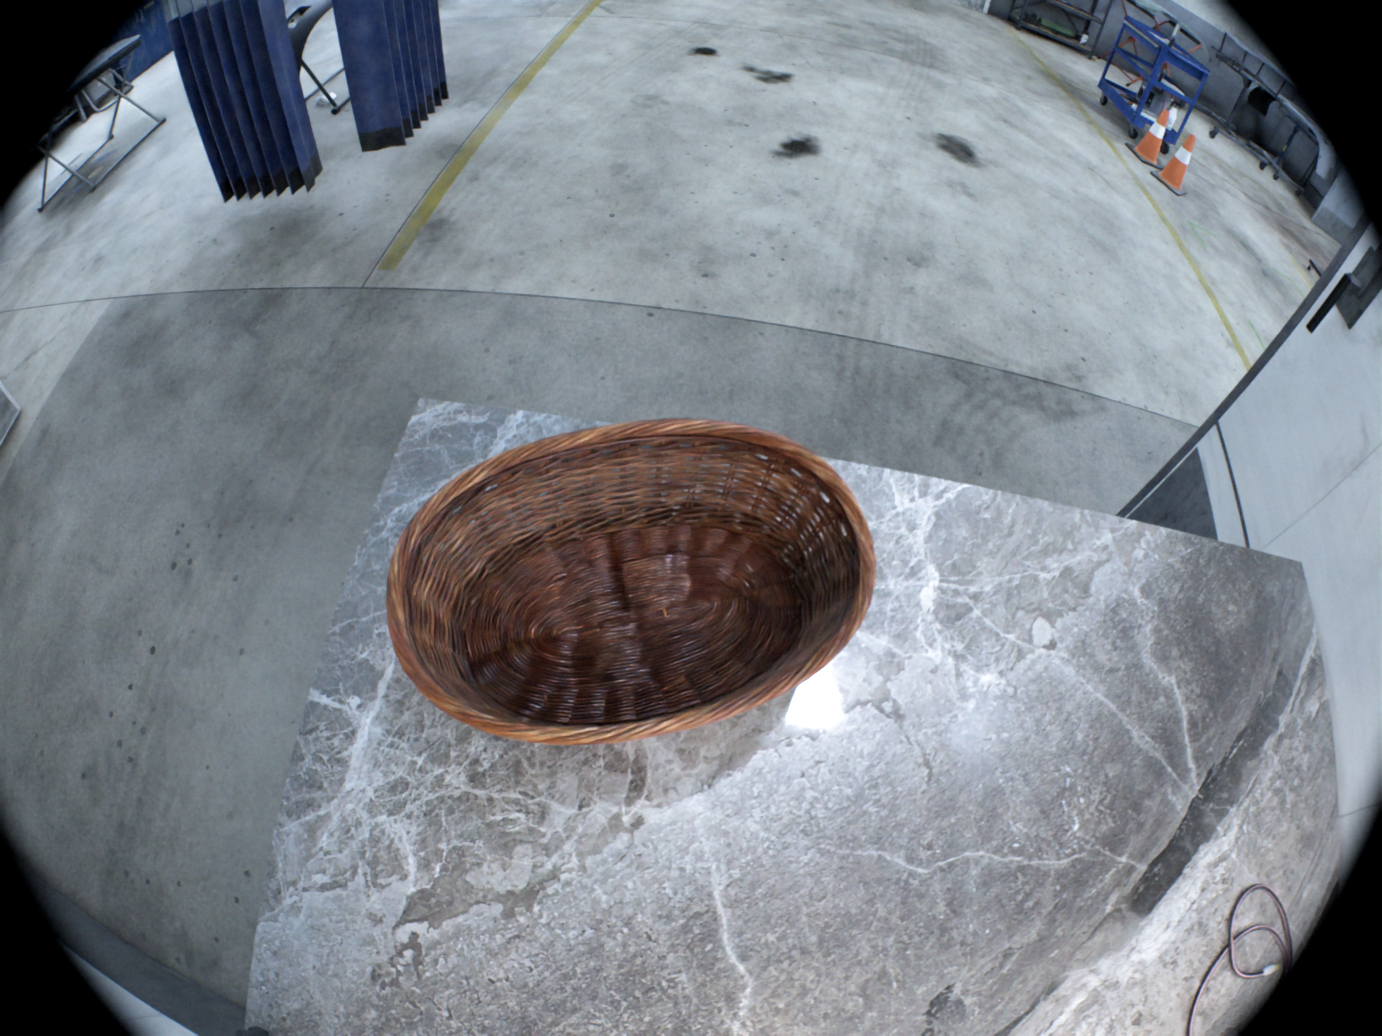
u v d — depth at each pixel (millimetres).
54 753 1123
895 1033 426
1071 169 3001
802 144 2662
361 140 2220
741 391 1861
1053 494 1776
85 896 956
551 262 2098
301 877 455
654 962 457
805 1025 432
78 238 2280
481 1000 425
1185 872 490
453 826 500
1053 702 588
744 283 2101
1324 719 576
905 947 468
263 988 393
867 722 572
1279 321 2625
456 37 3340
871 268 2210
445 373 1828
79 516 1488
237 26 1437
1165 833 514
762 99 2901
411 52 2098
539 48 3185
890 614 627
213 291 2002
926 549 666
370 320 1928
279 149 1916
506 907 470
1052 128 3320
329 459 1657
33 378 1766
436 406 713
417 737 535
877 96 3102
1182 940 450
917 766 553
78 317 1947
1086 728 575
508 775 527
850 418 1844
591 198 2307
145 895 1012
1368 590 632
